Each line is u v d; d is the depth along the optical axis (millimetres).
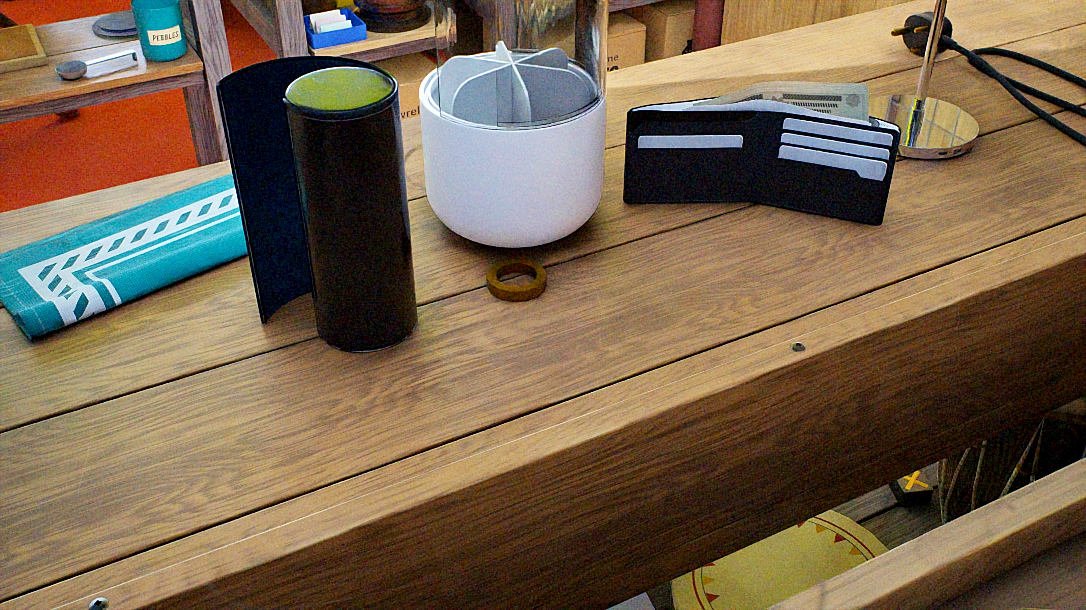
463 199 769
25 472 622
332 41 2143
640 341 718
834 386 570
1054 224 835
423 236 819
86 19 2179
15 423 655
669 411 516
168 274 764
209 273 780
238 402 670
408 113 2338
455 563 499
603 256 798
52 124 2607
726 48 1095
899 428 623
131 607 423
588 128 755
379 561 474
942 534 479
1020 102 985
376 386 682
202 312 743
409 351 710
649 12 2611
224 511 598
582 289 765
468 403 669
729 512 584
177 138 2550
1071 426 1100
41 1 3235
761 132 824
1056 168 901
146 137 2554
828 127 806
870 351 569
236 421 656
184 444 641
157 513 597
